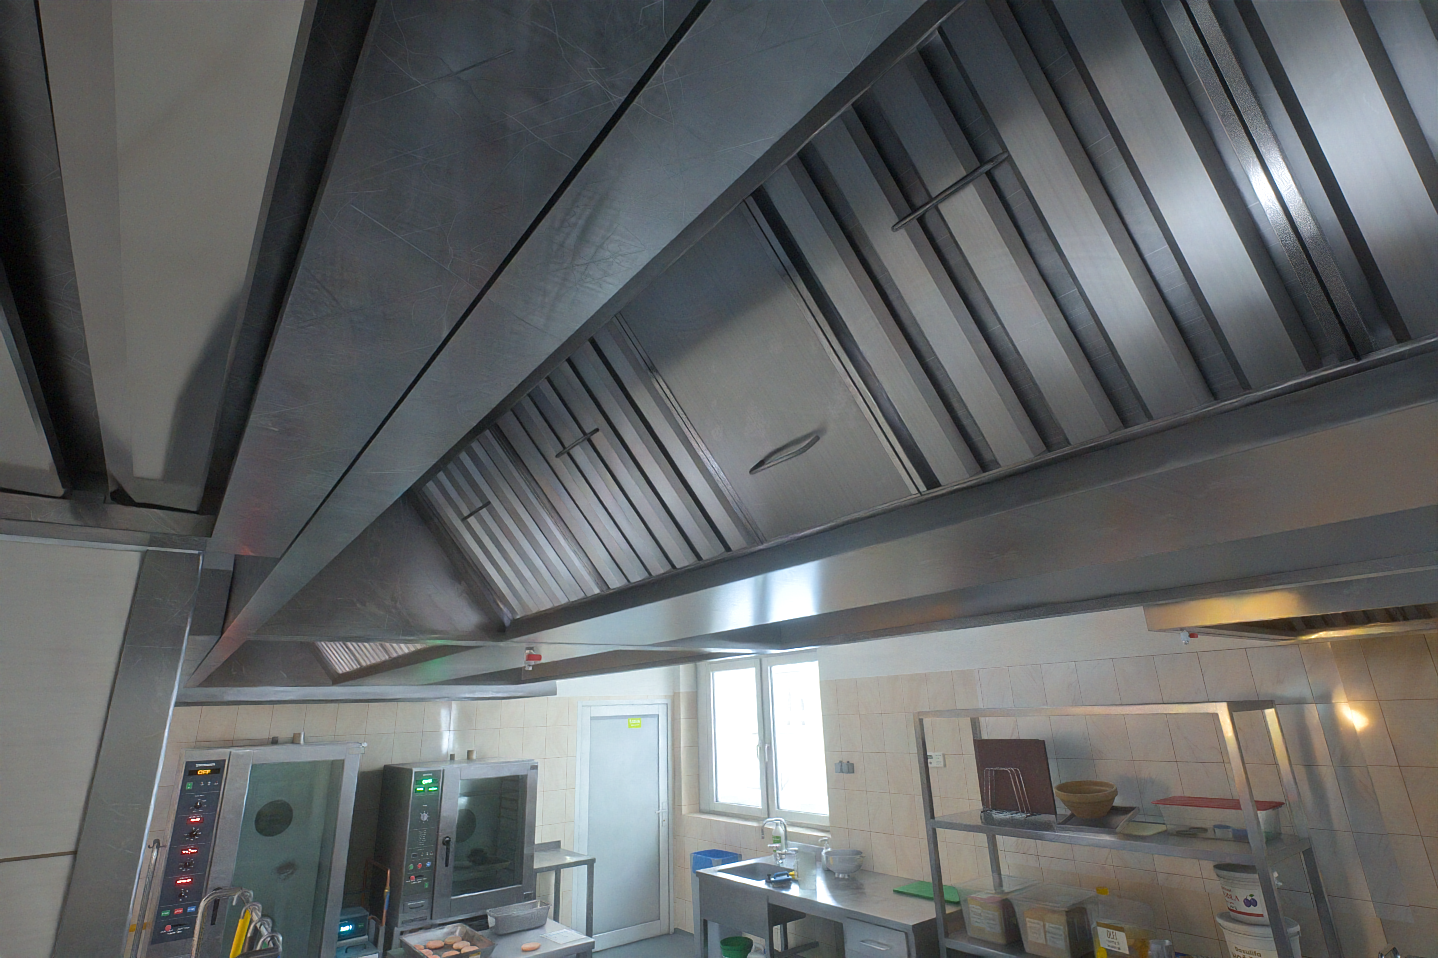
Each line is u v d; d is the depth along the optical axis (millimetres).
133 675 662
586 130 220
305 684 3177
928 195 632
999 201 601
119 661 660
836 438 819
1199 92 497
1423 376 469
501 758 5697
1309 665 3267
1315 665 3250
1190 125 497
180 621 694
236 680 3064
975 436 733
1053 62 539
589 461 1144
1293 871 3190
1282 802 3072
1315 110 453
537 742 6261
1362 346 496
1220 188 503
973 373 679
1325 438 522
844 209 697
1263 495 668
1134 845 3044
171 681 677
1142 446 602
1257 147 478
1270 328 523
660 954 5984
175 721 4810
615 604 1277
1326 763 3163
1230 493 657
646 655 2872
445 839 4833
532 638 1632
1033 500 672
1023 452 688
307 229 280
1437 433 520
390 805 5138
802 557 911
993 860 4082
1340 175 461
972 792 4477
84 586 659
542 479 1262
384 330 327
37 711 618
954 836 4524
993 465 727
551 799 6199
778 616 1406
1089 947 3383
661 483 1059
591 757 6555
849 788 5254
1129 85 503
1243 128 478
